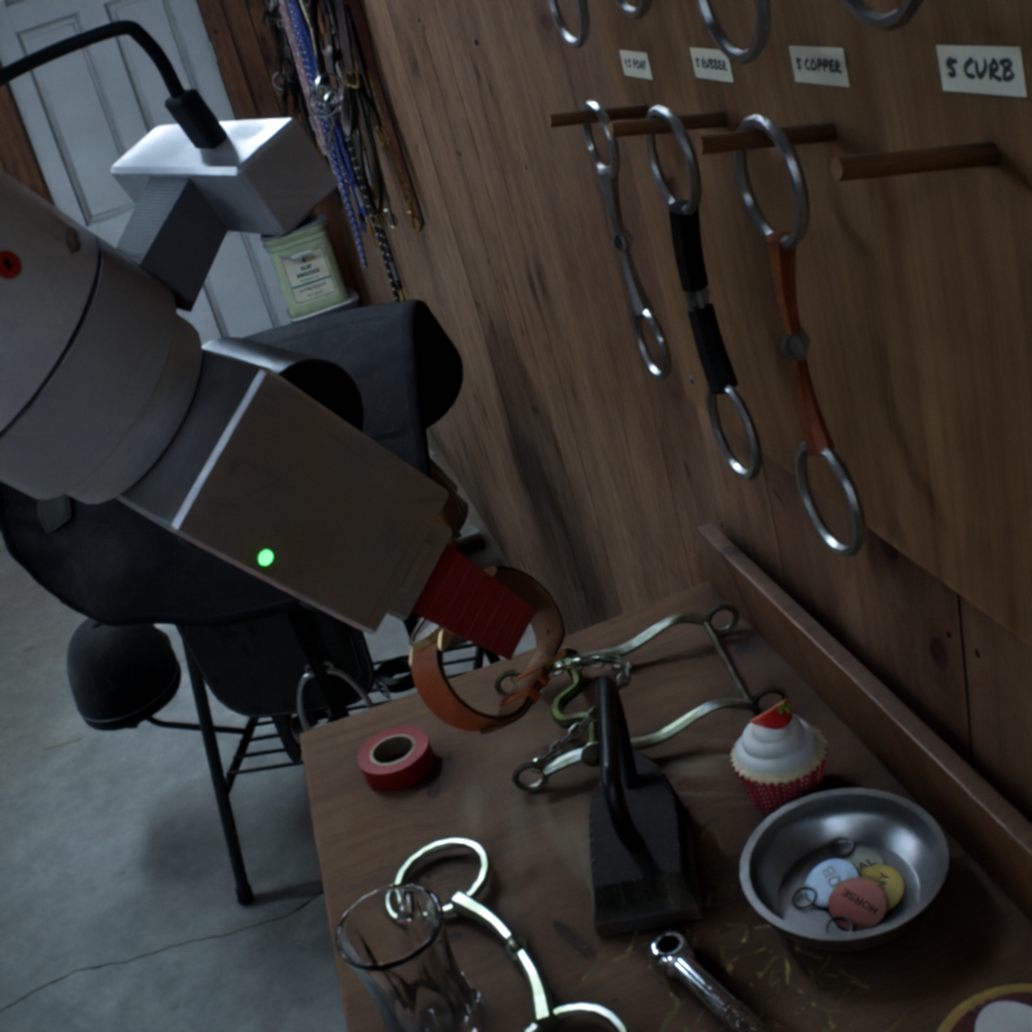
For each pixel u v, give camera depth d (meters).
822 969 0.629
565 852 0.784
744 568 0.959
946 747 0.689
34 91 4.747
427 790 0.890
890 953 0.625
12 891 2.275
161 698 2.100
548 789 0.853
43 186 4.868
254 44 4.927
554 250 1.331
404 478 0.342
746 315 0.772
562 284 1.352
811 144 0.592
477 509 3.401
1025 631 0.543
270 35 4.932
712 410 0.779
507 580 0.466
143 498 0.308
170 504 0.297
